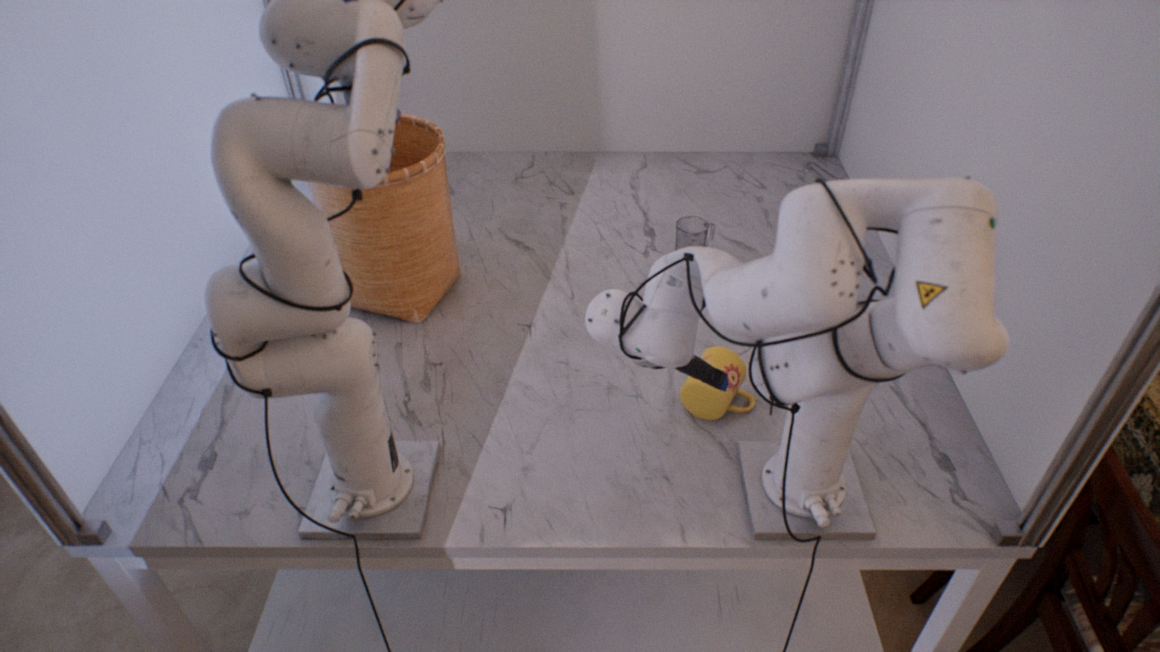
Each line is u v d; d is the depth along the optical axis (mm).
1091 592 1399
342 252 1397
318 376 954
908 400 1333
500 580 1805
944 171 1405
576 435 1270
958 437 1267
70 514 1085
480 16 1816
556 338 1459
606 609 1748
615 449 1246
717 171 1964
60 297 1101
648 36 1847
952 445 1254
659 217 1793
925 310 670
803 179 1932
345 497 1103
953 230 675
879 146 1729
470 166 1983
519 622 1723
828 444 1039
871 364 838
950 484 1192
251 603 2015
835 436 1028
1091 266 988
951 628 1275
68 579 2069
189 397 1337
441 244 1447
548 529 1128
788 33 1842
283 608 1749
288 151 773
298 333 897
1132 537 1161
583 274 1618
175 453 1239
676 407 1319
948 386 1360
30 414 1043
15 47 1015
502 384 1363
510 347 1439
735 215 1800
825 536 1108
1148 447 1483
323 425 1024
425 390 1351
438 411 1312
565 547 1106
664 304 939
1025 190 1140
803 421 1035
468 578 1808
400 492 1144
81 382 1146
